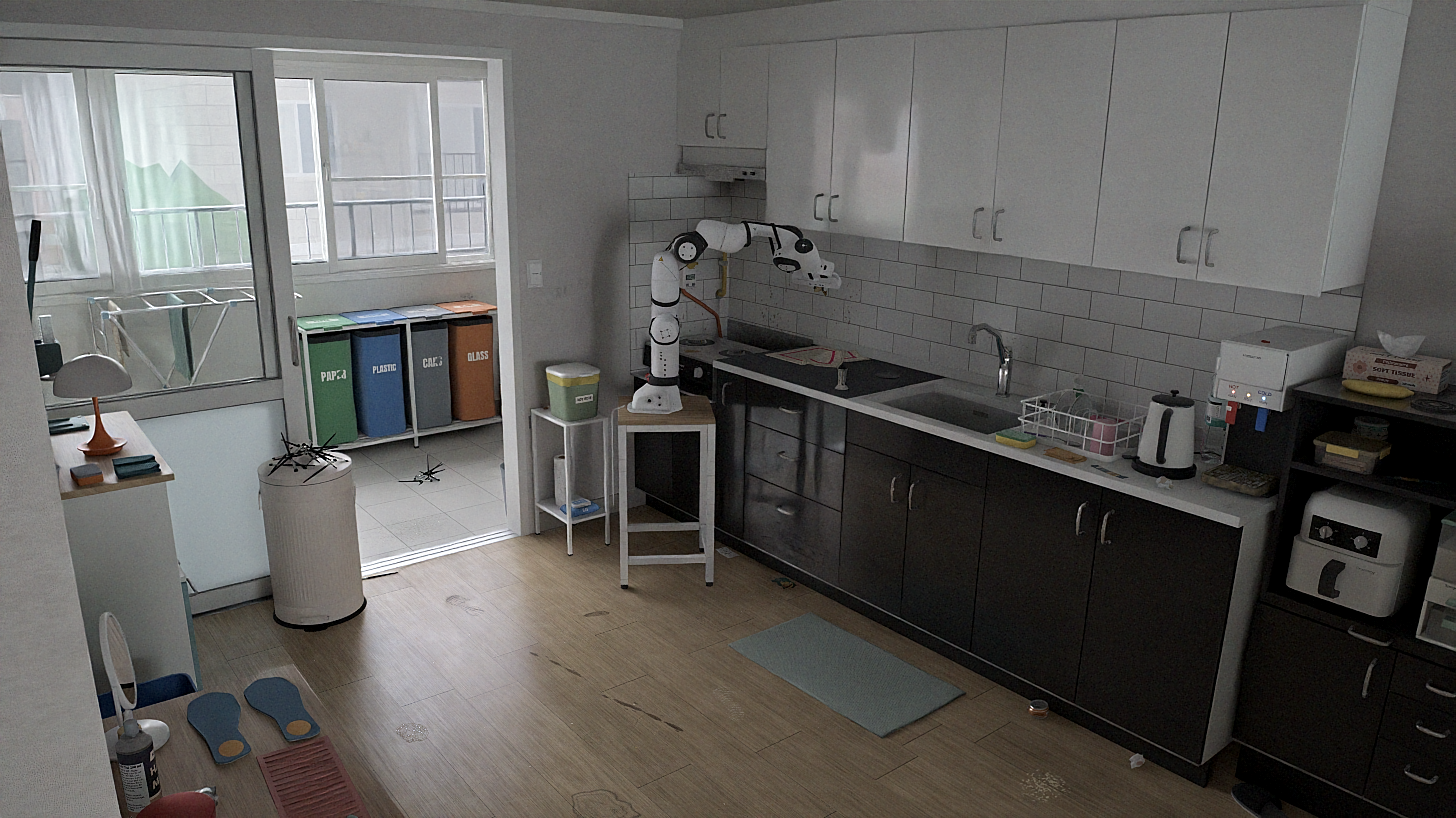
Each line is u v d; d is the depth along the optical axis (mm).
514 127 4141
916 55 3504
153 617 2860
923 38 3469
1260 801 2743
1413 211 2677
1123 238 3010
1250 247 2721
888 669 3507
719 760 2989
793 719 3206
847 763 2984
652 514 4893
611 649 3618
